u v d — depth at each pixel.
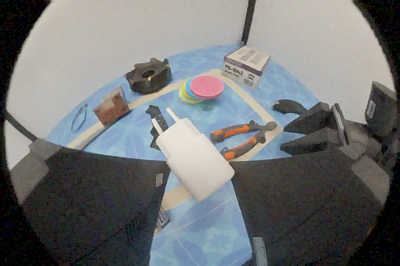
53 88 0.167
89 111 0.288
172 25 0.326
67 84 0.217
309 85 0.360
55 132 0.237
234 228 0.154
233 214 0.168
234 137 0.247
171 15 0.286
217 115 0.277
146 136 0.245
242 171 0.066
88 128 0.253
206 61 0.415
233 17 0.390
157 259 0.112
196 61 0.414
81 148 0.205
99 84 0.336
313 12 0.128
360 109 0.141
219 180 0.074
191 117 0.272
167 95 0.311
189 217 0.166
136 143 0.236
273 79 0.376
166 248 0.129
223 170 0.075
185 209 0.174
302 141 0.126
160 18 0.278
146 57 0.388
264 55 0.335
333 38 0.132
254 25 0.423
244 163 0.064
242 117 0.275
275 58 0.455
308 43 0.252
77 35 0.130
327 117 0.112
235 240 0.140
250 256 0.116
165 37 0.358
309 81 0.351
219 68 0.388
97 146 0.226
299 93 0.348
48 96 0.159
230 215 0.167
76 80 0.242
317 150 0.114
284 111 0.272
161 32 0.331
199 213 0.170
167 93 0.315
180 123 0.090
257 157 0.224
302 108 0.282
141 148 0.230
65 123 0.262
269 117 0.278
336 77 0.212
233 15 0.379
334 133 0.081
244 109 0.289
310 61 0.295
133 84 0.271
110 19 0.176
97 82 0.323
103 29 0.188
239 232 0.149
